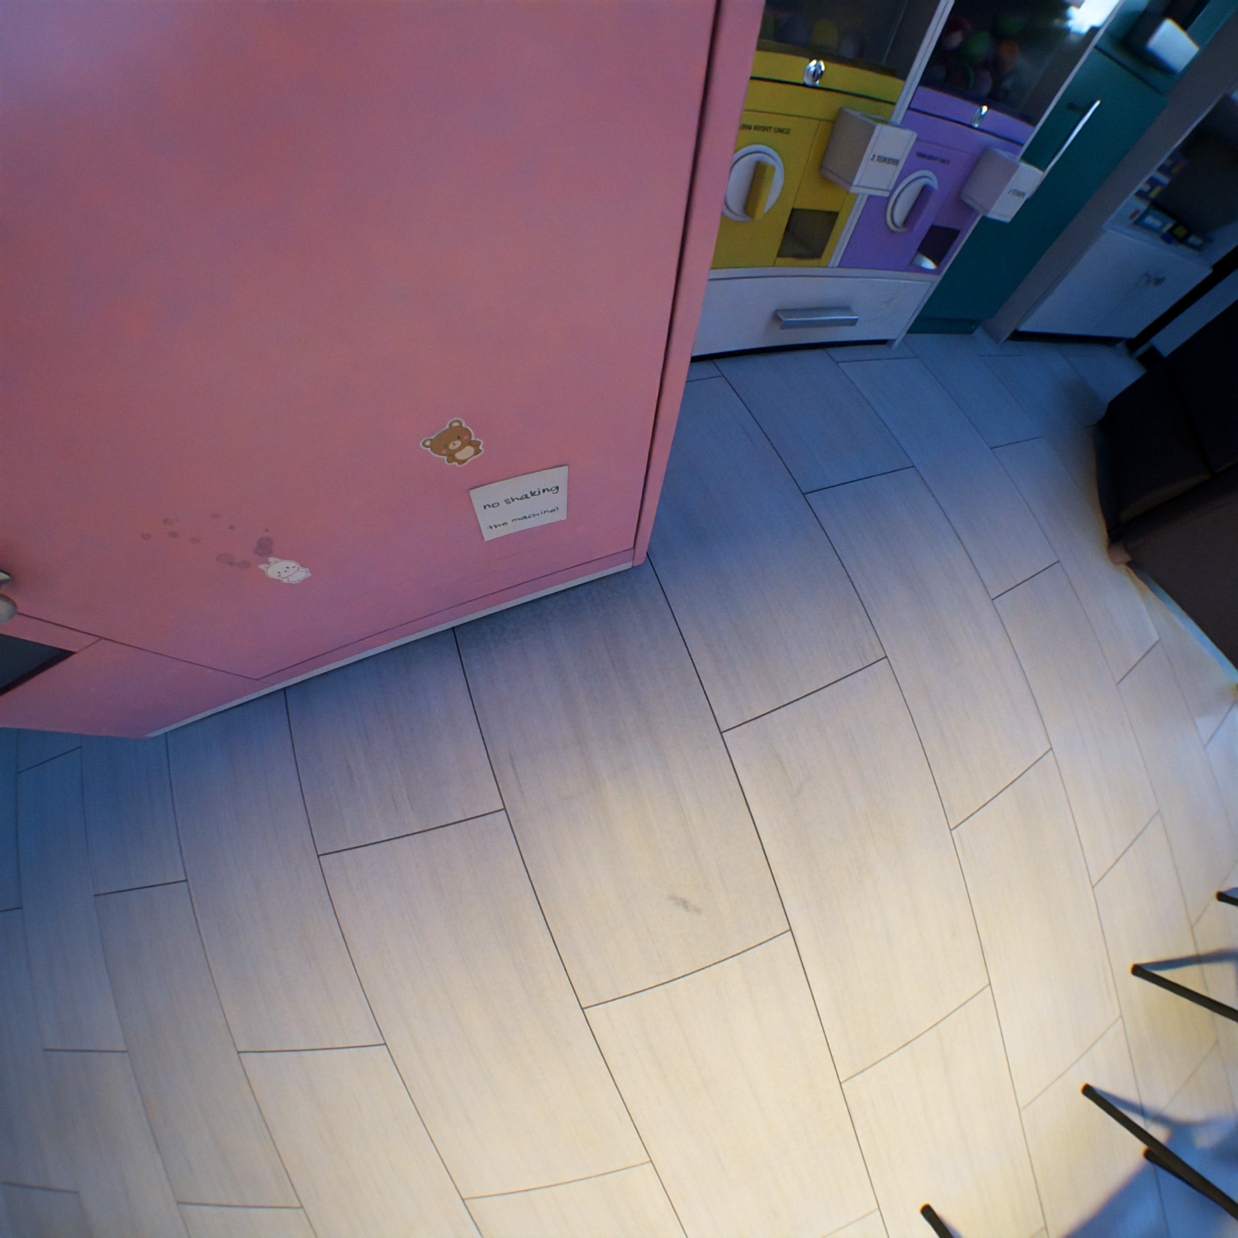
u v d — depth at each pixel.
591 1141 0.359
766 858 0.487
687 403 0.703
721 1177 0.332
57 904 0.414
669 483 0.649
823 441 0.682
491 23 0.061
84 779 0.492
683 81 0.086
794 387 0.724
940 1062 0.367
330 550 0.285
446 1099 0.377
